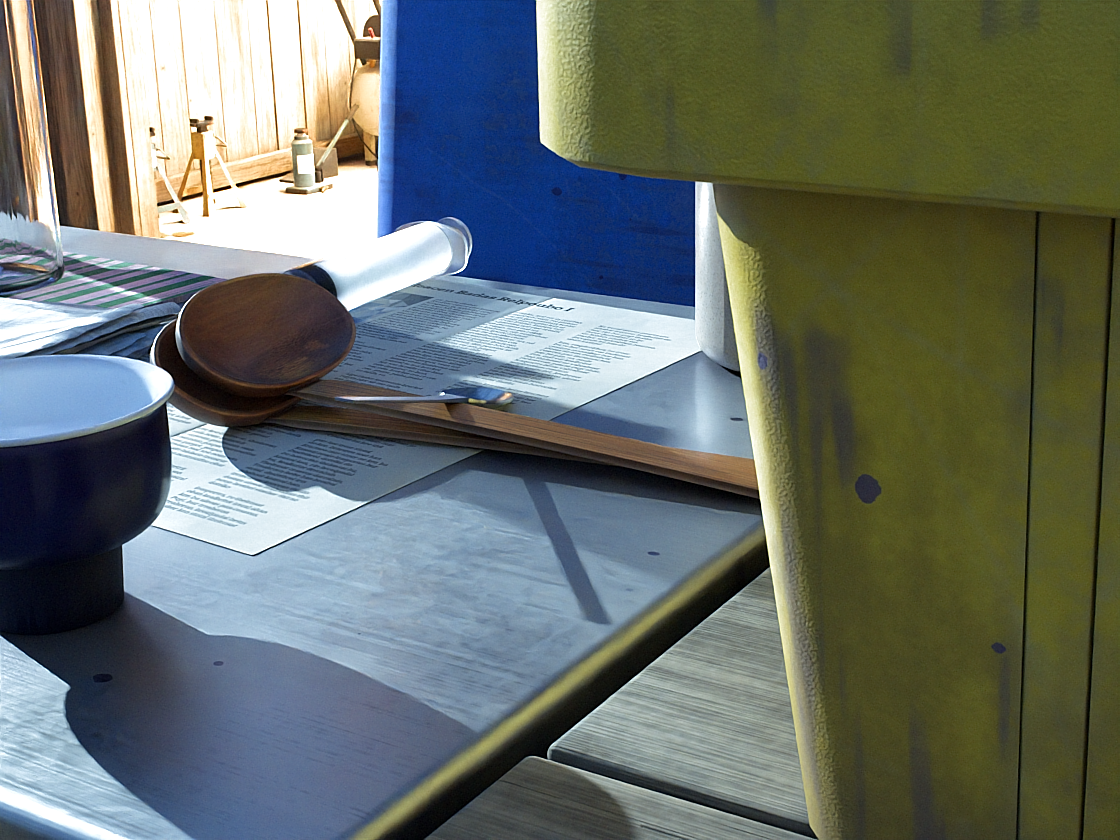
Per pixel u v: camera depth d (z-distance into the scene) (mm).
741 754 384
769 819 362
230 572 492
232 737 399
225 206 5509
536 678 424
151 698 418
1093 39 230
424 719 405
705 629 447
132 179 4742
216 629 455
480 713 407
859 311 282
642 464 548
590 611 461
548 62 289
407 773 381
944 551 292
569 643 442
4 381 483
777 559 321
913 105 246
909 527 294
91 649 445
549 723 417
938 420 283
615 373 671
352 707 411
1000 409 276
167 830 361
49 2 4585
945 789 312
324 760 387
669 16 263
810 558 309
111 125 4710
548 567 490
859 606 306
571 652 437
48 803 372
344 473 569
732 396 640
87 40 4596
